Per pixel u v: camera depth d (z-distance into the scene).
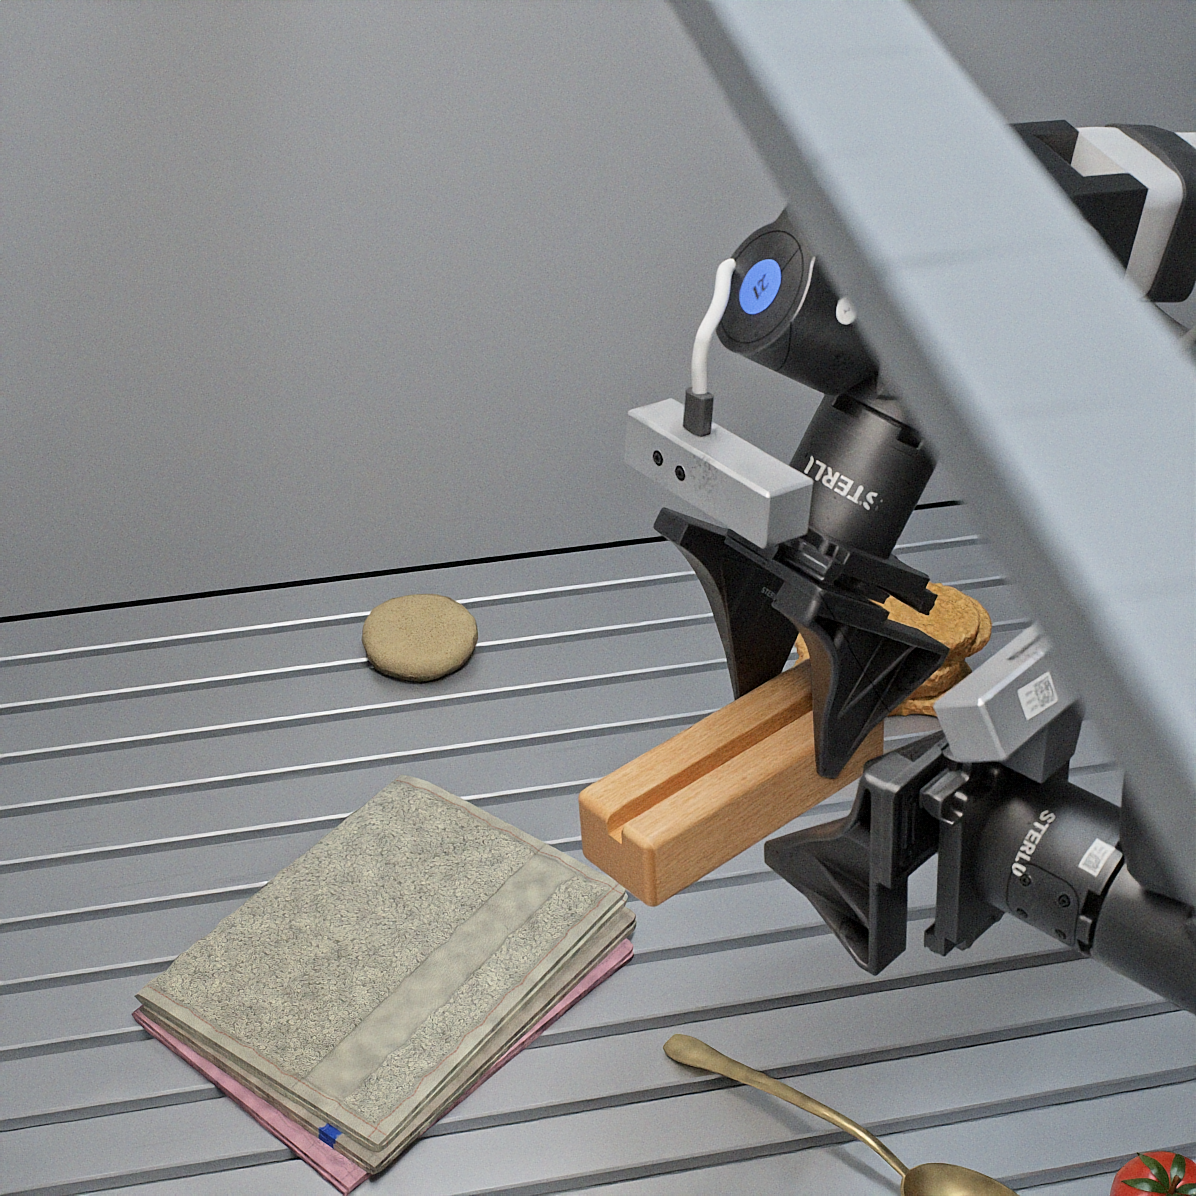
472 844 1.292
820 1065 1.201
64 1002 1.224
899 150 0.351
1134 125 0.926
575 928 1.240
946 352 0.303
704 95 1.358
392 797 1.326
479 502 1.516
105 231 1.329
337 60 1.292
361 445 1.466
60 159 1.294
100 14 1.244
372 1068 1.160
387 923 1.242
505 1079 1.184
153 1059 1.192
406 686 1.439
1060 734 0.810
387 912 1.249
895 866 0.832
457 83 1.318
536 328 1.438
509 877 1.271
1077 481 0.279
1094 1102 1.174
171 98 1.285
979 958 1.255
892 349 0.321
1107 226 0.880
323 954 1.223
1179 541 0.270
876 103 0.365
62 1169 1.134
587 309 1.437
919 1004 1.228
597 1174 1.138
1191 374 0.300
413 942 1.231
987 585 1.538
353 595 1.514
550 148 1.358
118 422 1.415
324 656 1.462
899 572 0.926
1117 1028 1.215
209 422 1.429
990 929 1.273
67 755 1.394
